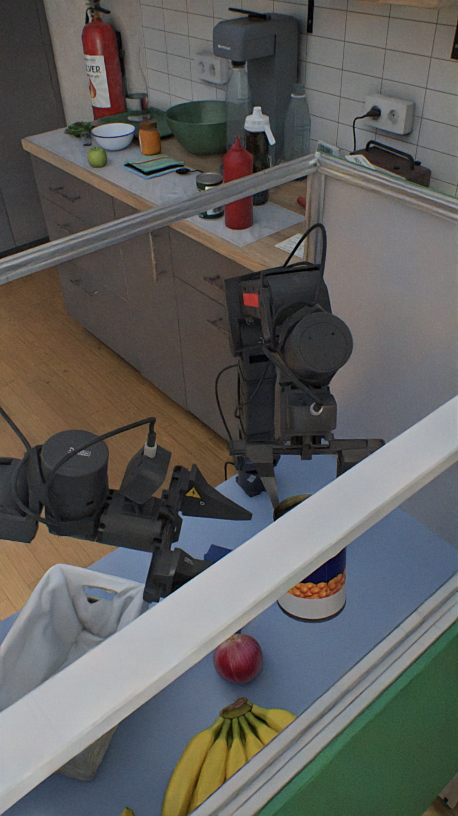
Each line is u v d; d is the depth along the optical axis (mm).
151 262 2078
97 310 2616
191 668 944
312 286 685
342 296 1040
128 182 2023
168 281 2048
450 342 907
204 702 905
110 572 1077
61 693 314
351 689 331
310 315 621
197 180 1729
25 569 1979
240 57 1771
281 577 362
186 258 1900
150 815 796
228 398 2088
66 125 3327
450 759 679
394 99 1751
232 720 830
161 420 2501
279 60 1859
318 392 674
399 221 883
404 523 1141
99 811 801
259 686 921
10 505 608
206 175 1763
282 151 2046
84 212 2298
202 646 335
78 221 2371
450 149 1708
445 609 367
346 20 1774
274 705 899
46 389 2671
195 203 821
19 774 285
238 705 840
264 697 908
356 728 313
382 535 1122
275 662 948
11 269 702
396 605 1016
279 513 650
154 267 1992
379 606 1015
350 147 1963
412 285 915
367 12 1714
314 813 342
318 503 403
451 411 468
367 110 1810
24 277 3419
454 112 1652
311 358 616
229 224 1737
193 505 695
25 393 2653
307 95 2001
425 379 977
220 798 290
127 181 2030
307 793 305
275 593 361
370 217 921
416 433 450
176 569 589
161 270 2051
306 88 1992
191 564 607
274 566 368
